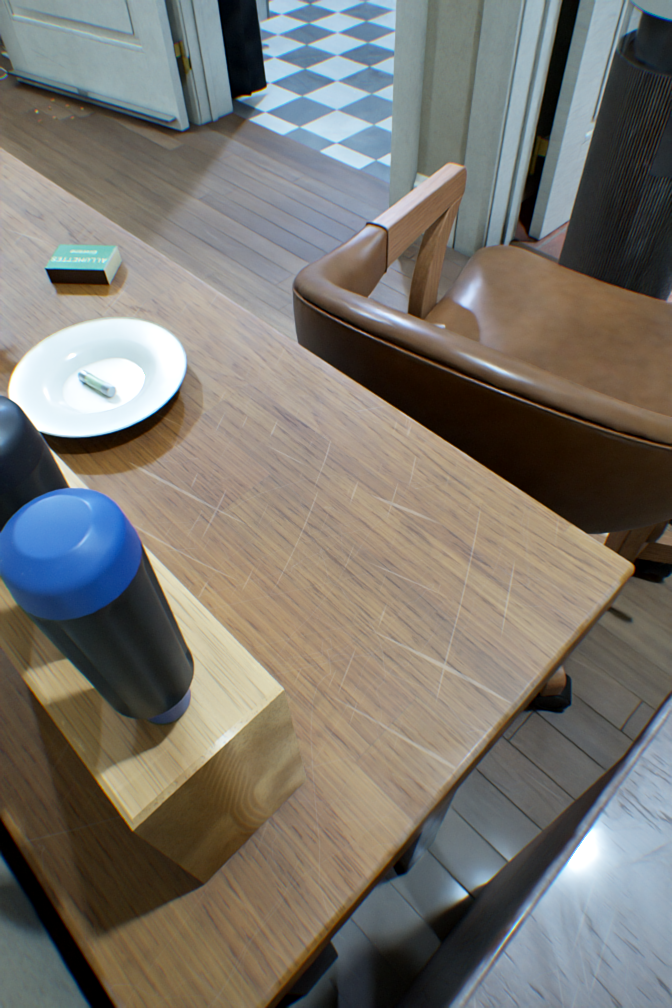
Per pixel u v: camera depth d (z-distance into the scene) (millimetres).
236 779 233
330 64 2894
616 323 997
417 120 1814
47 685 218
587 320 1003
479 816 1022
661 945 264
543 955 263
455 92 1691
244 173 2312
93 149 2463
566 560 375
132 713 186
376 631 352
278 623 357
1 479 156
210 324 518
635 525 625
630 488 556
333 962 911
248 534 393
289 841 291
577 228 1294
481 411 512
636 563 1291
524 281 1071
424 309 1116
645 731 319
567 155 1812
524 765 1066
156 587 164
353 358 565
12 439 155
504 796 1038
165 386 453
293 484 416
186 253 2013
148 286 552
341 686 334
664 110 1062
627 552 834
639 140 1099
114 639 149
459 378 499
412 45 1684
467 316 1026
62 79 2705
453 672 336
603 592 362
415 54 1691
